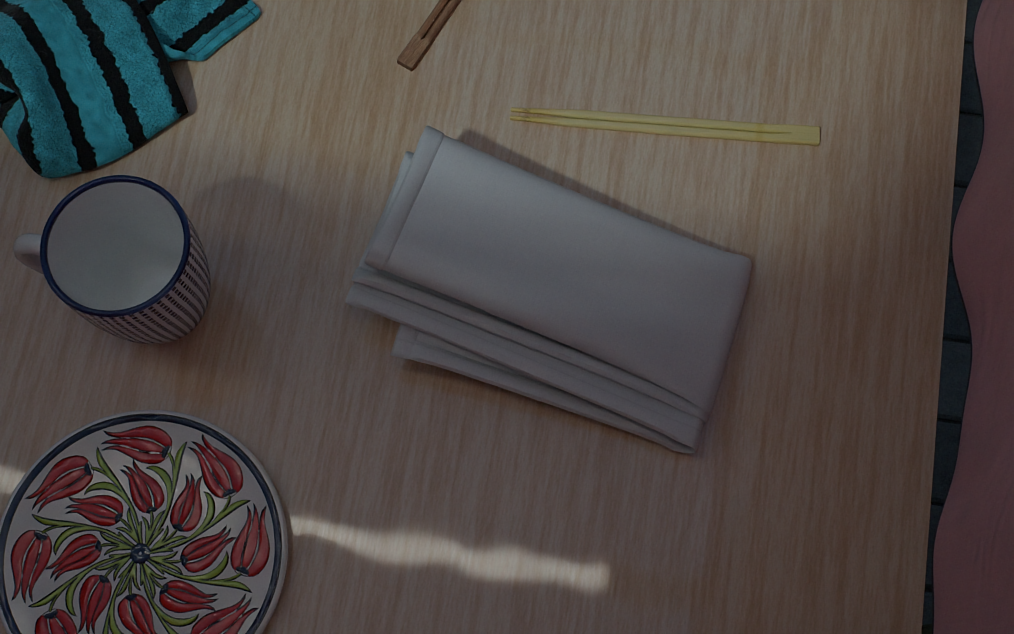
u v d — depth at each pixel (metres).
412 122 0.877
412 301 0.791
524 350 0.794
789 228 0.856
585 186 0.864
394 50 0.892
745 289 0.825
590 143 0.873
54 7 0.864
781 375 0.828
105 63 0.859
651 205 0.860
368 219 0.858
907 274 0.847
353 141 0.873
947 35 0.895
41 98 0.833
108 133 0.856
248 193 0.863
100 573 0.783
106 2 0.874
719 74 0.887
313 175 0.866
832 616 0.787
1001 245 0.772
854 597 0.790
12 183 0.865
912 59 0.890
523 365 0.788
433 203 0.788
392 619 0.786
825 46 0.893
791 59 0.890
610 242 0.806
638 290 0.805
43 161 0.841
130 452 0.803
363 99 0.882
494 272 0.781
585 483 0.809
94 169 0.868
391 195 0.797
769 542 0.799
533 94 0.883
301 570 0.794
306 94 0.883
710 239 0.854
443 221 0.787
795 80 0.886
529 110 0.875
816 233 0.855
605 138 0.874
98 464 0.802
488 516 0.803
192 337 0.835
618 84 0.885
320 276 0.847
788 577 0.793
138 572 0.783
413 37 0.888
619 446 0.816
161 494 0.796
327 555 0.797
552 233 0.801
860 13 0.900
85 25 0.863
